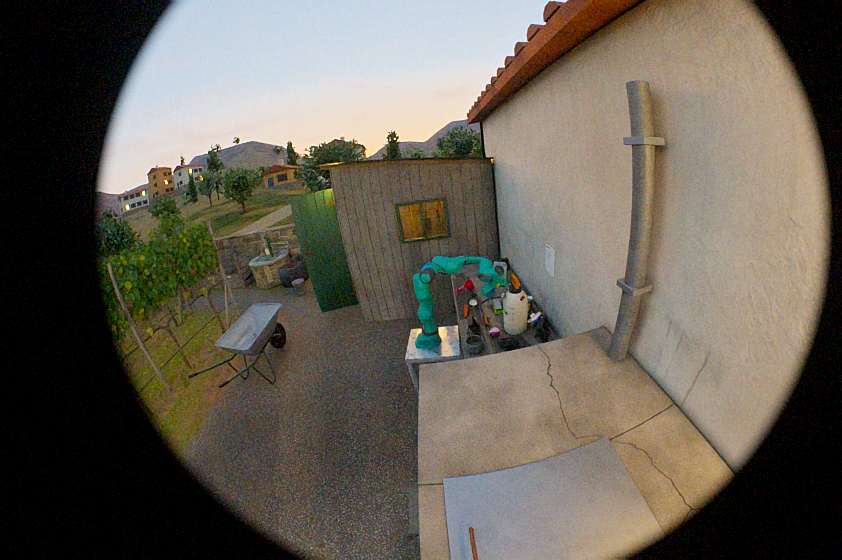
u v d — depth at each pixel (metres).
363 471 1.257
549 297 1.765
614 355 0.826
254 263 4.443
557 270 1.589
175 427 0.893
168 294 1.793
